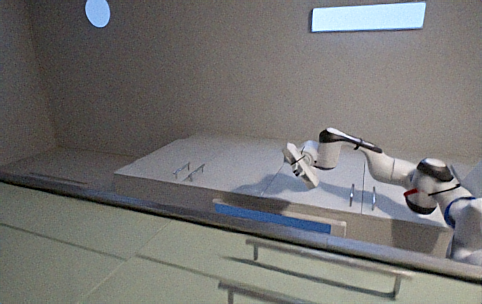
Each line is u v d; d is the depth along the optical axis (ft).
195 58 8.092
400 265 2.011
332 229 4.403
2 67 9.222
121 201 2.716
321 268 1.951
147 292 1.794
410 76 6.426
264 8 7.058
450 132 6.485
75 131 10.638
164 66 8.514
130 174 5.745
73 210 2.703
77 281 1.890
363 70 6.715
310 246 2.216
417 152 6.785
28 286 1.860
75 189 2.962
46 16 9.485
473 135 6.350
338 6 6.417
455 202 3.239
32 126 10.244
